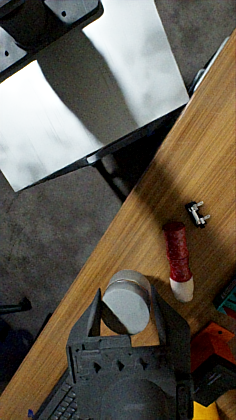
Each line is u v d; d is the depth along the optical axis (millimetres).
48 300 1307
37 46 283
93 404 171
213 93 256
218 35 835
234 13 810
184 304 352
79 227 1138
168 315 203
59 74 300
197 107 262
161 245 323
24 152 337
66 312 378
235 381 312
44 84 305
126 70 292
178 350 190
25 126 325
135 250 329
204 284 338
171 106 301
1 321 1392
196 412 391
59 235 1163
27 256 1221
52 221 1140
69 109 313
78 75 298
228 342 370
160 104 301
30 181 352
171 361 170
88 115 313
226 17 816
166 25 838
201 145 275
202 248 319
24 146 335
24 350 1457
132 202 306
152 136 914
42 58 295
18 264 1243
